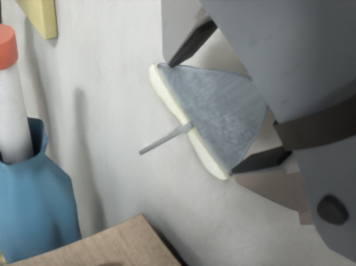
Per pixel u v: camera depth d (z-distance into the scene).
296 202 0.054
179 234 0.217
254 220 0.135
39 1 0.368
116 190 0.330
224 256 0.159
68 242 0.305
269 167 0.072
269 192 0.071
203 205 0.183
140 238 0.221
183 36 0.092
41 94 0.571
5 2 0.690
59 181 0.291
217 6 0.056
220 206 0.166
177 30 0.094
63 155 0.529
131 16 0.224
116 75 0.268
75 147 0.444
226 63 0.148
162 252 0.205
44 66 0.498
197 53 0.167
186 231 0.206
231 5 0.052
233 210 0.154
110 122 0.303
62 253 0.216
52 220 0.276
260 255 0.121
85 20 0.303
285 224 0.108
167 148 0.215
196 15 0.077
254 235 0.133
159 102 0.214
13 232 0.269
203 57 0.163
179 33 0.093
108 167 0.337
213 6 0.057
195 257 0.196
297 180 0.054
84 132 0.388
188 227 0.203
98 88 0.312
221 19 0.056
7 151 0.259
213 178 0.170
